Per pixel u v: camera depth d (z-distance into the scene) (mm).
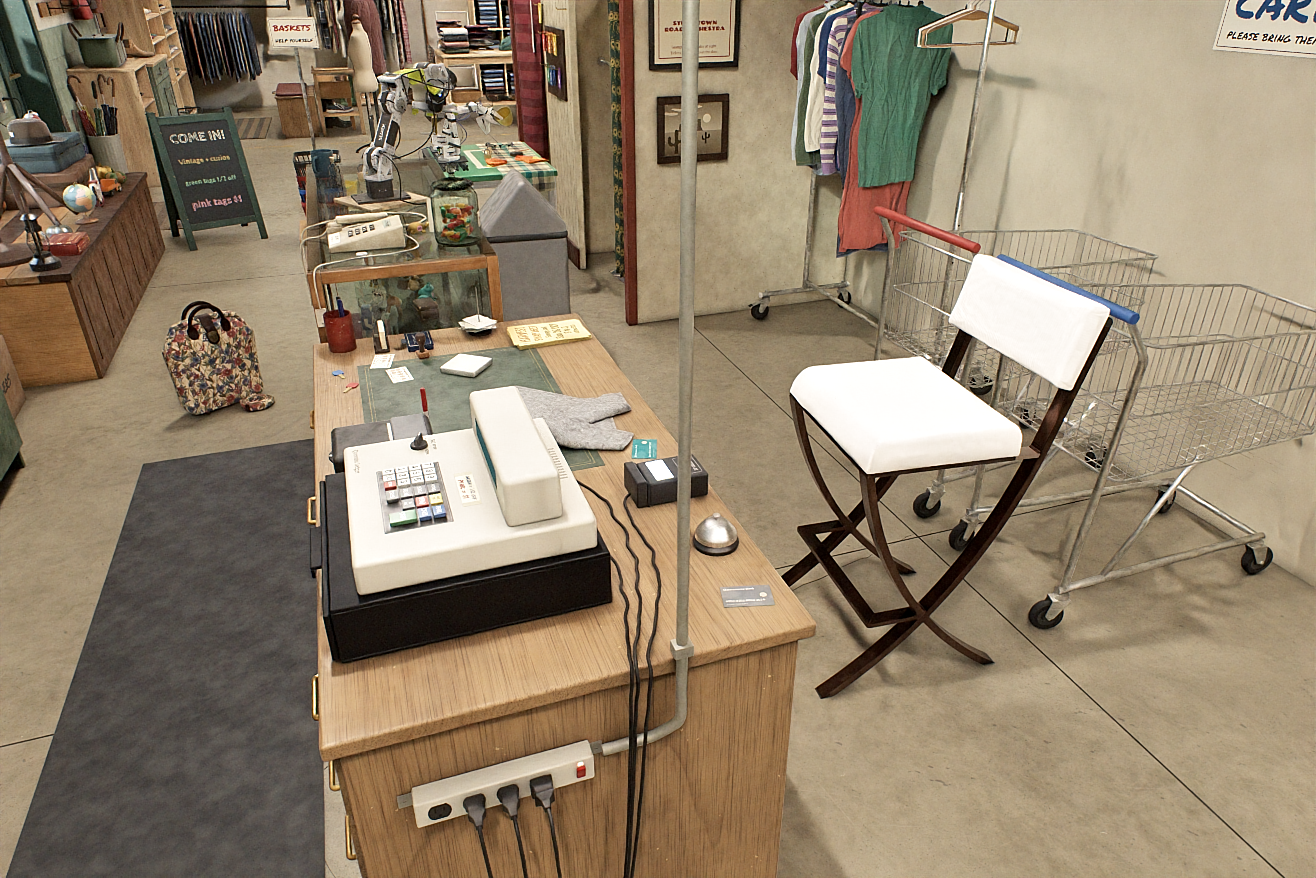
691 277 1045
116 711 2265
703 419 3712
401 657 1349
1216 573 2781
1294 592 2700
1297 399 2598
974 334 2304
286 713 2255
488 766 1342
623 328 4639
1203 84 2800
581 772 1354
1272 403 2673
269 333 4568
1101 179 3224
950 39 3693
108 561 2834
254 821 1975
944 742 2176
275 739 2180
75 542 2927
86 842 1932
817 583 2730
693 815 1562
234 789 2051
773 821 1650
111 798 2032
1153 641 2503
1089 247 3324
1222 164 2781
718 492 3199
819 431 3617
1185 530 2990
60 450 3475
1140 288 3138
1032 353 2094
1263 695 2323
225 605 2633
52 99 6509
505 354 2392
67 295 3875
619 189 4476
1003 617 2595
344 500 1546
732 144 4435
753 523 3022
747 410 3787
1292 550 2766
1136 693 2325
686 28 919
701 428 3640
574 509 1412
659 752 1459
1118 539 2943
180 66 10495
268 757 2131
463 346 2443
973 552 2220
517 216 3897
